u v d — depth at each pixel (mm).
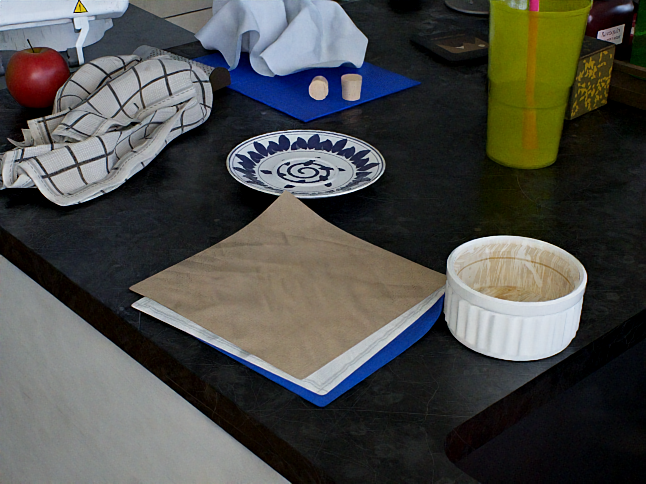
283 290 774
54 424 950
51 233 850
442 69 1201
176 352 709
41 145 906
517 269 768
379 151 1001
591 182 950
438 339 728
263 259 813
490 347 704
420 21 1356
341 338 721
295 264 807
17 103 1089
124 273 797
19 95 1055
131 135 976
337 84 1148
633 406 822
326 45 1215
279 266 804
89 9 1062
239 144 962
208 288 775
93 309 775
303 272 797
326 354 705
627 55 1230
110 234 850
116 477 882
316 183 916
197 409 735
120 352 799
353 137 981
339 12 1213
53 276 810
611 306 769
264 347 710
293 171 939
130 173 935
